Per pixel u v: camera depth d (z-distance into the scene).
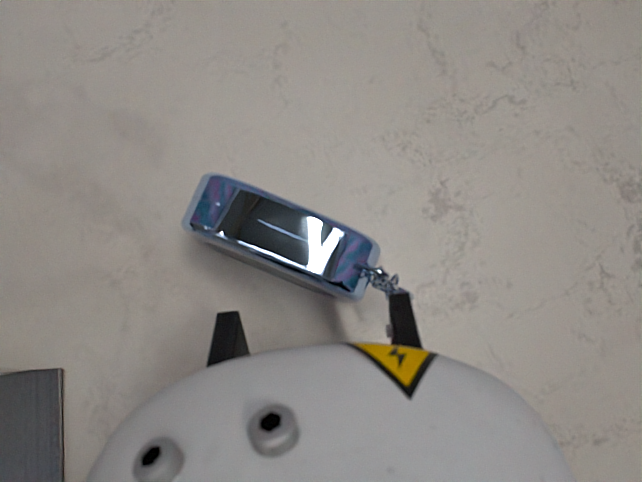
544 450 0.072
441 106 0.177
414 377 0.073
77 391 0.160
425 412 0.068
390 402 0.069
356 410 0.067
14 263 0.164
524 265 0.170
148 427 0.075
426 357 0.079
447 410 0.069
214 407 0.072
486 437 0.068
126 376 0.161
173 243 0.167
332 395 0.070
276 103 0.175
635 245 0.173
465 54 0.179
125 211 0.168
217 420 0.070
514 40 0.181
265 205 0.121
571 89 0.179
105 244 0.166
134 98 0.173
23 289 0.164
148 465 0.064
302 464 0.062
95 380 0.161
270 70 0.176
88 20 0.176
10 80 0.172
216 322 0.108
